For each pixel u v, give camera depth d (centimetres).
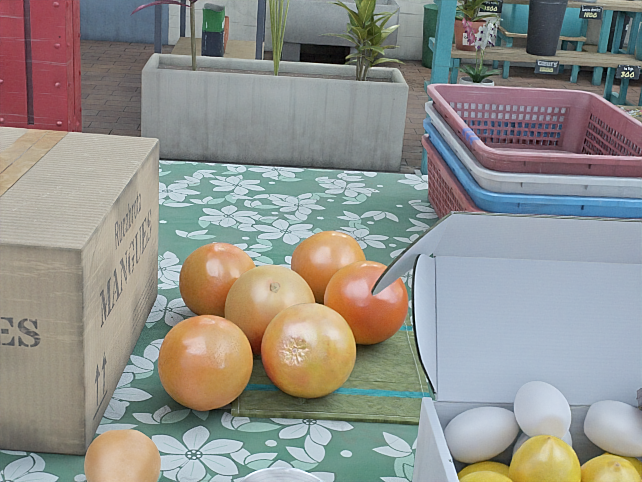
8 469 93.7
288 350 104.7
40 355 92.6
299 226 160.8
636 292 96.1
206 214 163.2
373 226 163.3
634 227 89.5
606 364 93.9
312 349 103.9
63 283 89.8
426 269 91.2
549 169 136.5
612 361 94.0
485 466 88.2
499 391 92.3
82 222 94.4
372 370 115.9
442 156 163.2
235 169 187.6
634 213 140.0
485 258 95.7
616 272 96.5
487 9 507.6
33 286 90.1
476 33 490.3
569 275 96.0
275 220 162.8
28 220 94.0
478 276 95.2
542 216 88.0
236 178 182.4
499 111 175.8
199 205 167.1
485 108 175.7
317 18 680.4
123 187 105.2
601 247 93.5
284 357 104.6
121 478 85.6
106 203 99.9
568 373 93.3
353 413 106.5
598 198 137.6
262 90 455.2
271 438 101.6
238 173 185.4
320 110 459.5
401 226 164.1
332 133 463.6
